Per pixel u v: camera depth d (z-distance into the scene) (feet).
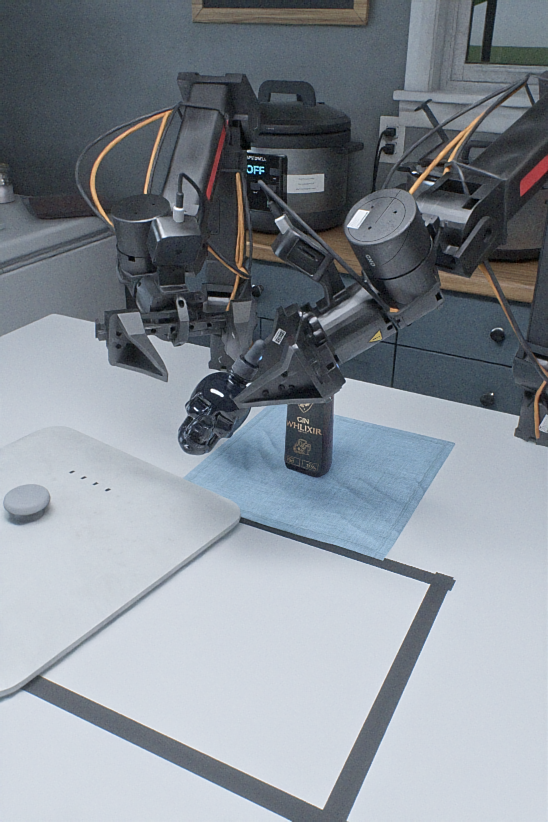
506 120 5.913
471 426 3.364
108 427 3.312
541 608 2.324
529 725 1.937
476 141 5.356
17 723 1.922
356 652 2.153
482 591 2.390
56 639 2.110
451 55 6.157
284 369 2.080
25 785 1.767
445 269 2.225
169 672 2.078
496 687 2.046
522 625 2.258
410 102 6.176
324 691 2.026
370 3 6.059
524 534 2.659
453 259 2.147
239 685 2.041
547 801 1.748
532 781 1.794
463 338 5.328
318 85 6.526
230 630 2.223
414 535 2.646
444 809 1.727
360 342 2.154
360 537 2.626
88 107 7.714
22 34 7.721
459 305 5.242
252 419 3.389
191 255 2.479
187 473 2.986
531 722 1.945
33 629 2.114
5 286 6.524
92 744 1.869
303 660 2.123
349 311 2.125
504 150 2.308
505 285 4.959
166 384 3.707
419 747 1.874
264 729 1.915
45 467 2.841
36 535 2.463
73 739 1.881
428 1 5.808
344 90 6.440
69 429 3.186
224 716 1.949
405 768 1.821
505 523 2.716
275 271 5.813
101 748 1.859
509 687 2.047
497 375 5.324
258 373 2.352
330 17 6.185
